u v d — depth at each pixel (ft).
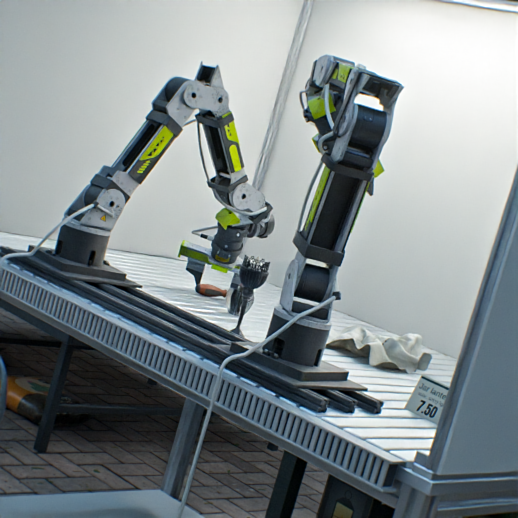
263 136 10.095
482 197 8.671
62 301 6.671
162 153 7.279
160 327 6.318
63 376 12.791
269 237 10.036
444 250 8.843
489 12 8.804
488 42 8.781
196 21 9.198
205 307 7.685
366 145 5.753
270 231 8.005
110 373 17.444
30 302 6.874
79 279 6.885
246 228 7.842
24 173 8.445
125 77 8.854
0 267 6.892
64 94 8.501
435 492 5.055
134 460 13.562
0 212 8.392
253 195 7.795
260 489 13.850
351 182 5.926
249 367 5.844
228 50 9.526
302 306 5.875
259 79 9.869
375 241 9.282
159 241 9.571
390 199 9.228
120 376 17.436
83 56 8.527
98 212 7.103
